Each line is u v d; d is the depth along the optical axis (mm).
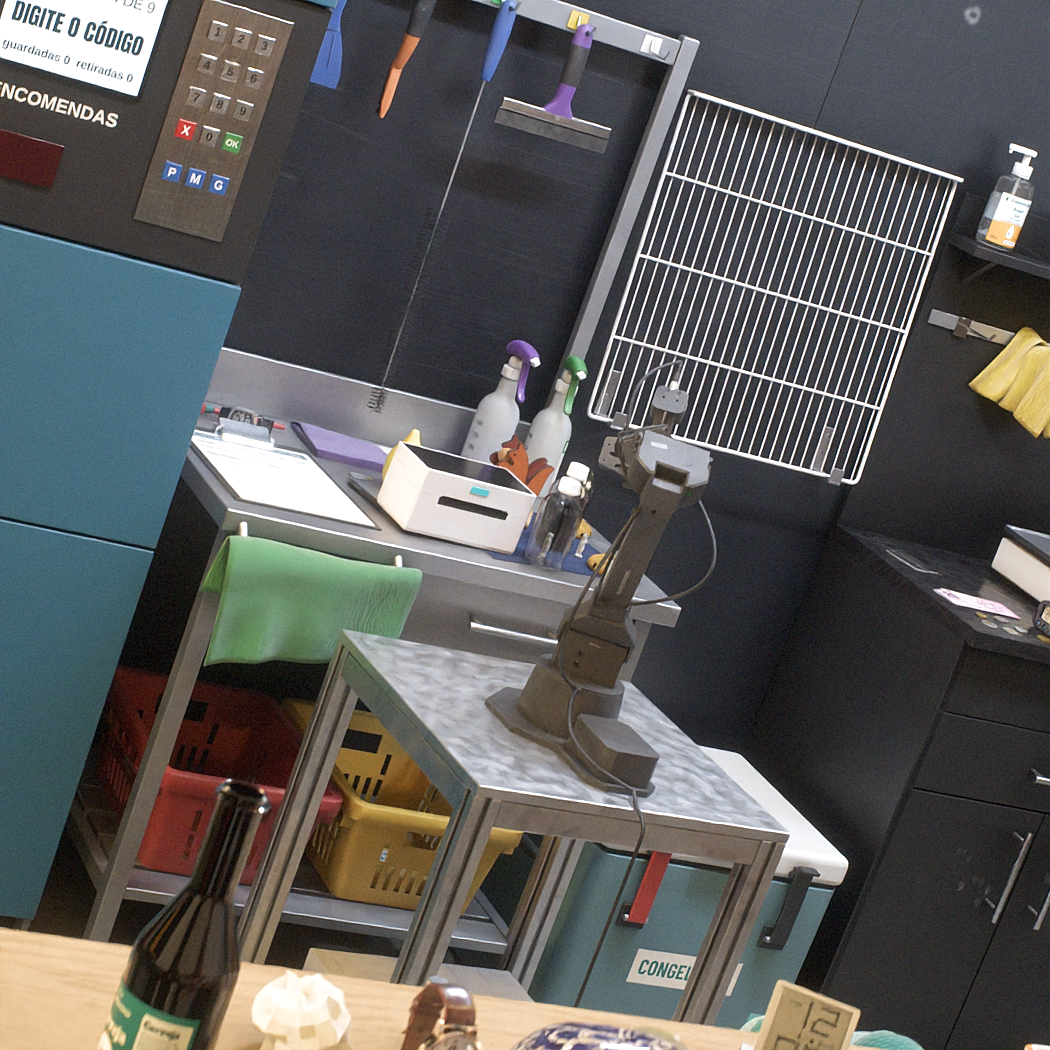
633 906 4204
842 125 4466
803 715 4693
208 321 3680
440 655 3735
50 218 3551
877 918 4472
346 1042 1615
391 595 3765
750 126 4402
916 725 4399
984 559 4871
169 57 3534
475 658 3778
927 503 4780
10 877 3869
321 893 4089
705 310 4494
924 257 4594
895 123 4502
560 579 3920
